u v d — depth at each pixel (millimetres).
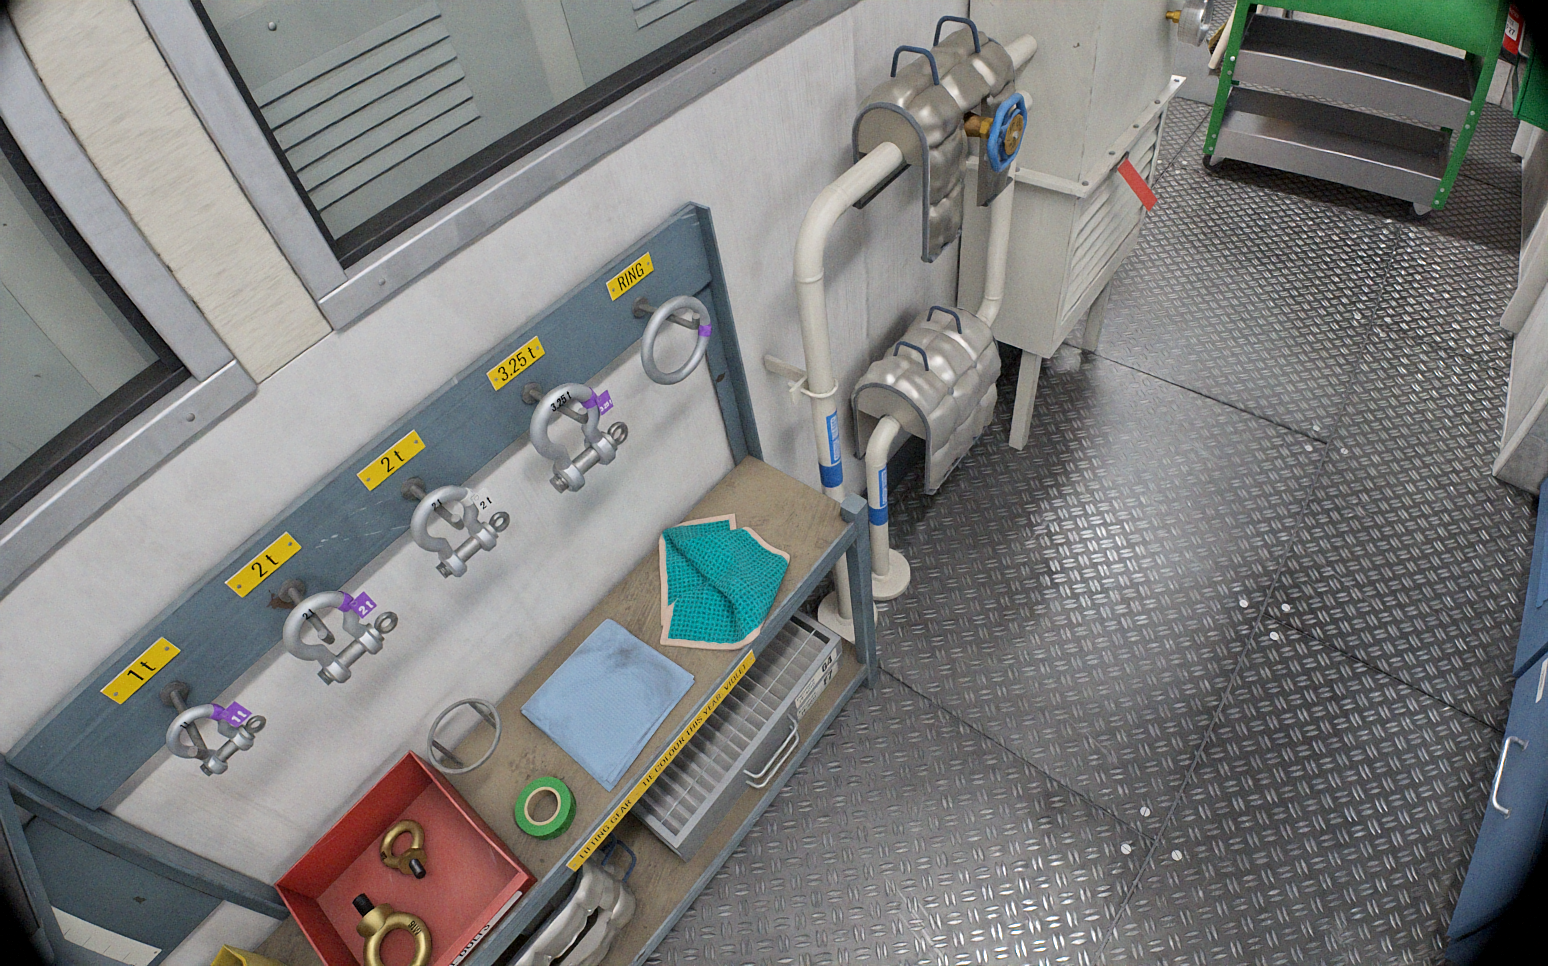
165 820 604
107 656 518
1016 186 1227
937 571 1496
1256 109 2331
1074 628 1374
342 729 730
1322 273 1904
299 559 603
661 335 864
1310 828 1082
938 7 1023
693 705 857
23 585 452
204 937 680
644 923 1072
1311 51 2104
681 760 1151
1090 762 1214
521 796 795
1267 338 1778
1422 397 1588
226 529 561
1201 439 1610
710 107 778
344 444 615
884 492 1285
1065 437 1670
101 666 507
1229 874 1065
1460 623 1241
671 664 890
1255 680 1253
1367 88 1831
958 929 1084
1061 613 1398
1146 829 1131
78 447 464
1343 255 1940
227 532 563
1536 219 1752
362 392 610
